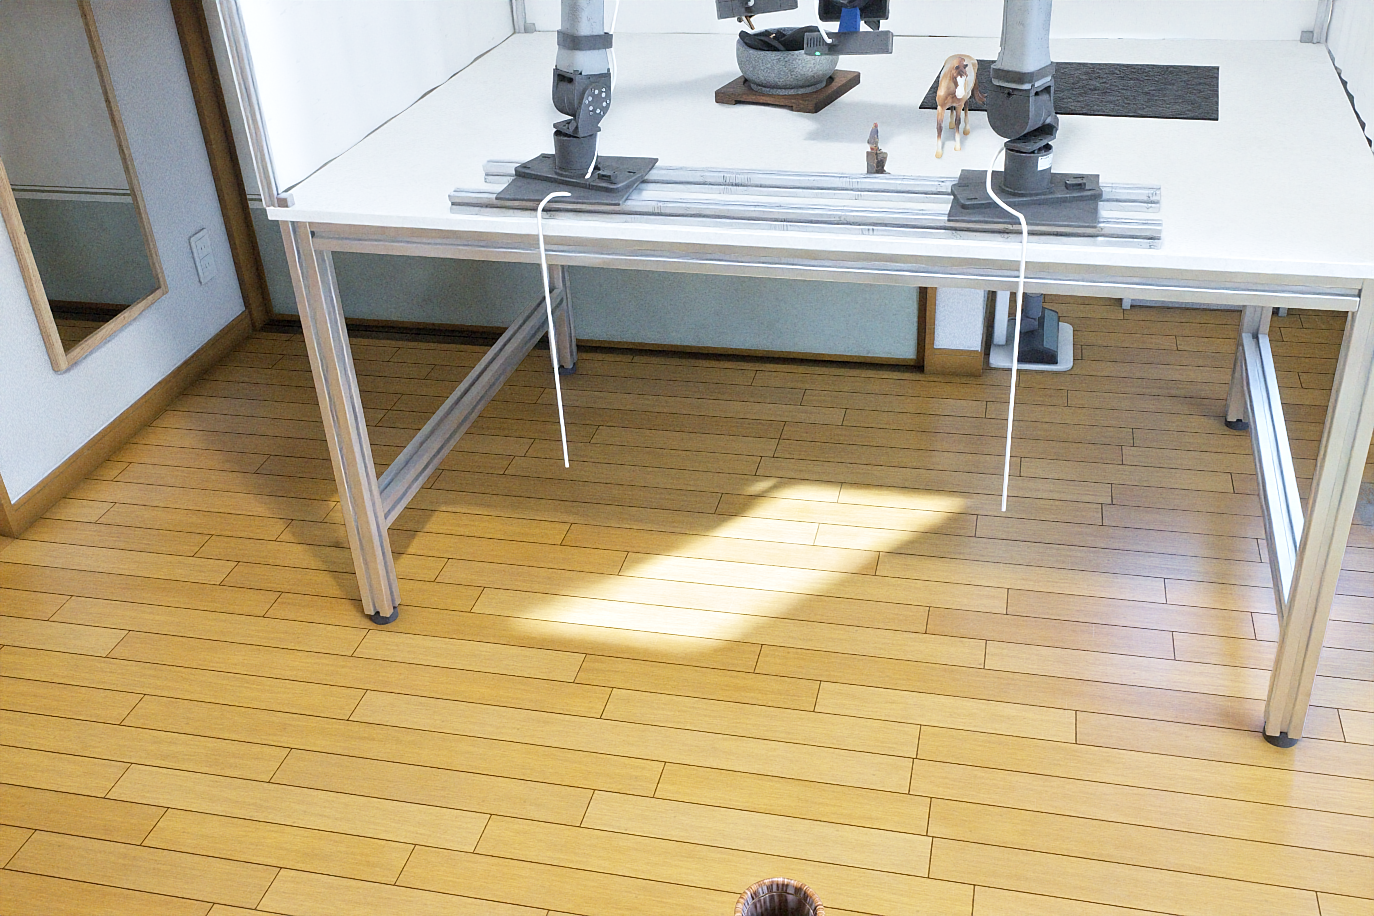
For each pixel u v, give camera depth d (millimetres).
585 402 3126
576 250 1970
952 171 2026
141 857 2004
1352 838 1916
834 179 1939
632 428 3012
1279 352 3155
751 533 2636
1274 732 2062
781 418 3015
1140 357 3170
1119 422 2923
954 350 3113
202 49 3229
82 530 2773
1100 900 1845
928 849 1936
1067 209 1776
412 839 2005
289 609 2505
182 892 1943
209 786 2122
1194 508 2630
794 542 2603
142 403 3127
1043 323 3231
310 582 2575
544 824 2016
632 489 2796
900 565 2521
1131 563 2490
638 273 3227
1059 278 1801
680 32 2819
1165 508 2635
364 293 3485
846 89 2392
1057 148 2088
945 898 1861
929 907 1849
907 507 2685
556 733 2182
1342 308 1713
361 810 2060
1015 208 1789
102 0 2907
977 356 3108
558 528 2687
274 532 2729
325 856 1986
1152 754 2074
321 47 2164
